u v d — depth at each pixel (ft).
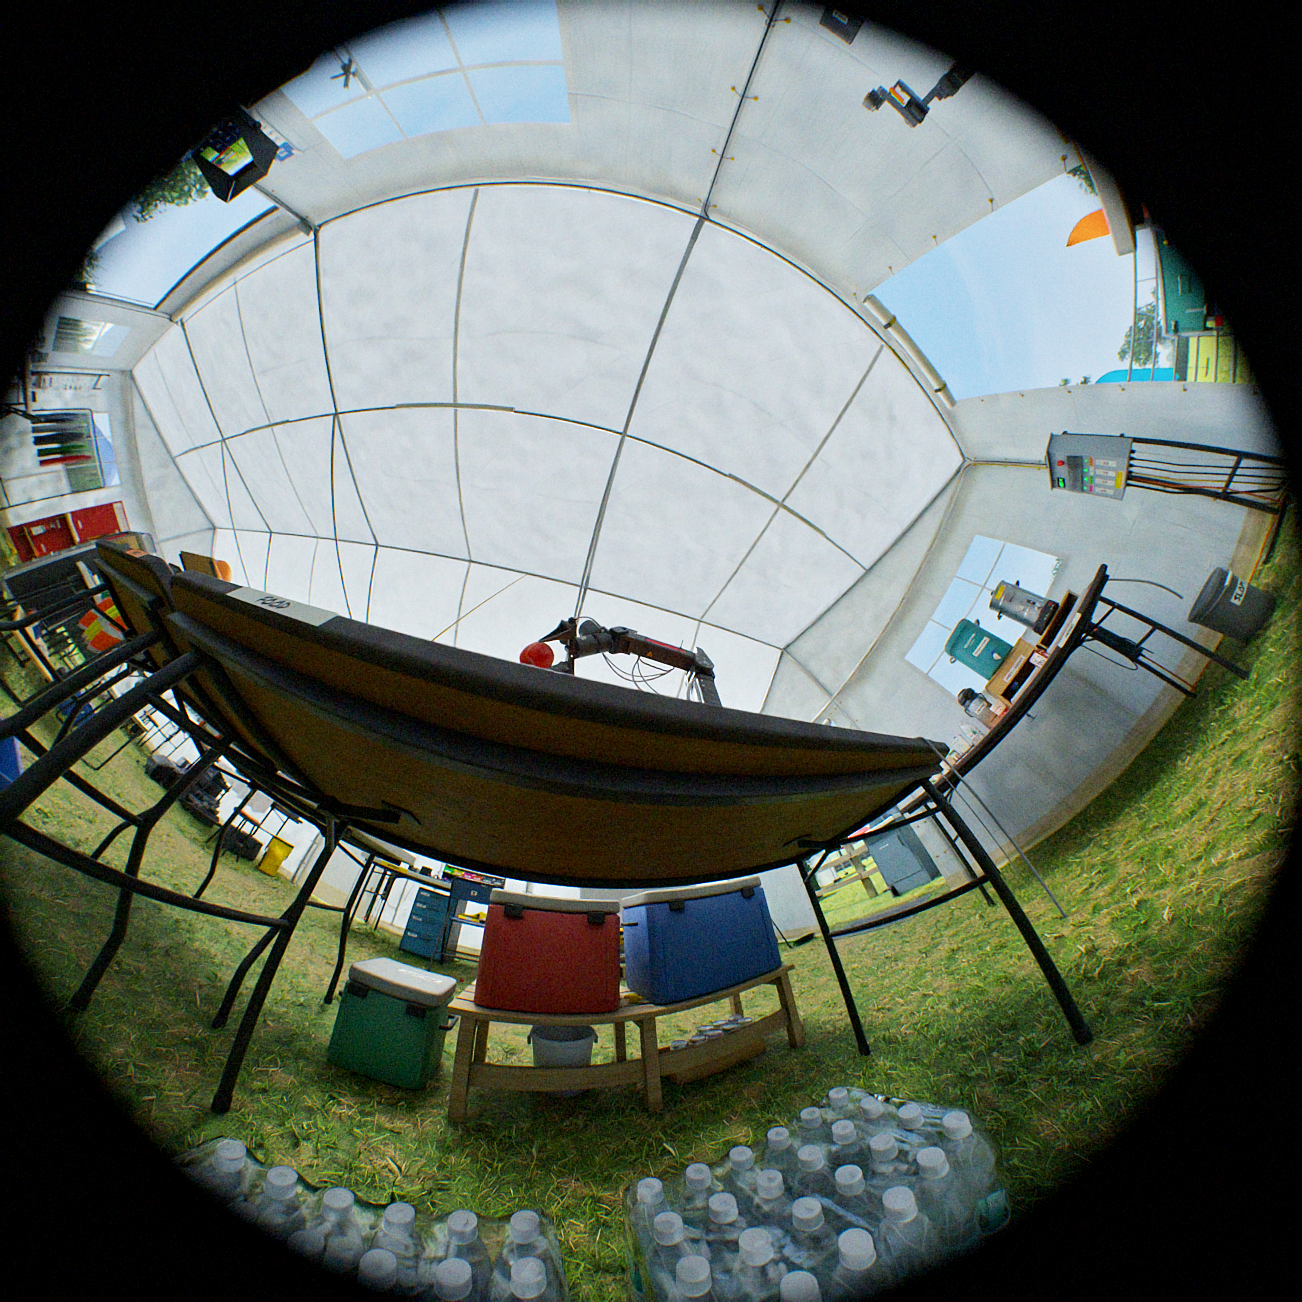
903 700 4.924
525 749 0.546
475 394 3.593
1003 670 2.011
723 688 10.799
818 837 1.688
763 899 2.282
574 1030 1.075
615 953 1.572
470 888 4.363
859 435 3.581
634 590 8.977
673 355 3.146
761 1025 0.909
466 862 1.408
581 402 4.093
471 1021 0.639
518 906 1.698
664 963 1.533
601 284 1.868
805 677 9.170
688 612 9.695
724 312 2.206
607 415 4.376
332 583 6.553
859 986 1.141
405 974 0.865
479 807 0.776
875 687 5.936
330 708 0.372
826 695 7.827
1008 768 1.838
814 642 9.025
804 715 8.769
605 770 0.573
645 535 7.113
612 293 2.042
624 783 0.557
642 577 8.449
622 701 0.525
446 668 0.429
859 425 3.385
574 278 1.715
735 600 8.888
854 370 2.409
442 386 3.211
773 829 1.162
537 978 1.187
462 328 2.180
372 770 0.662
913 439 3.048
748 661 10.776
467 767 0.469
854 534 5.909
